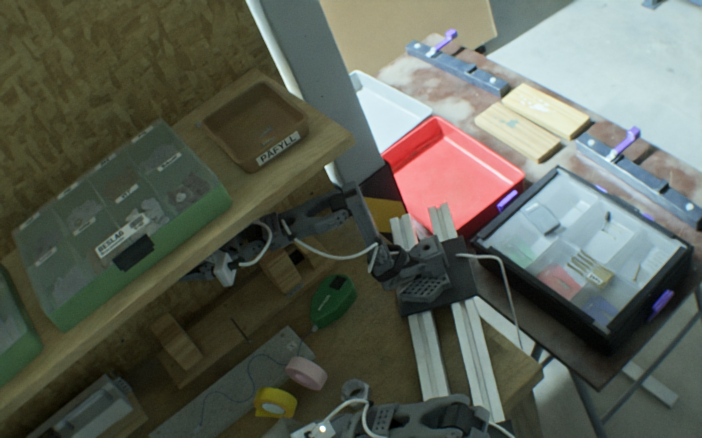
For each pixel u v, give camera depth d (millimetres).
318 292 1376
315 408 1248
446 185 1860
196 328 1432
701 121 2554
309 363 1233
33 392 948
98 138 1158
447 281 1260
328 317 1344
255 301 1432
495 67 2112
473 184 1834
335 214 1118
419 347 1219
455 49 2225
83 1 1026
